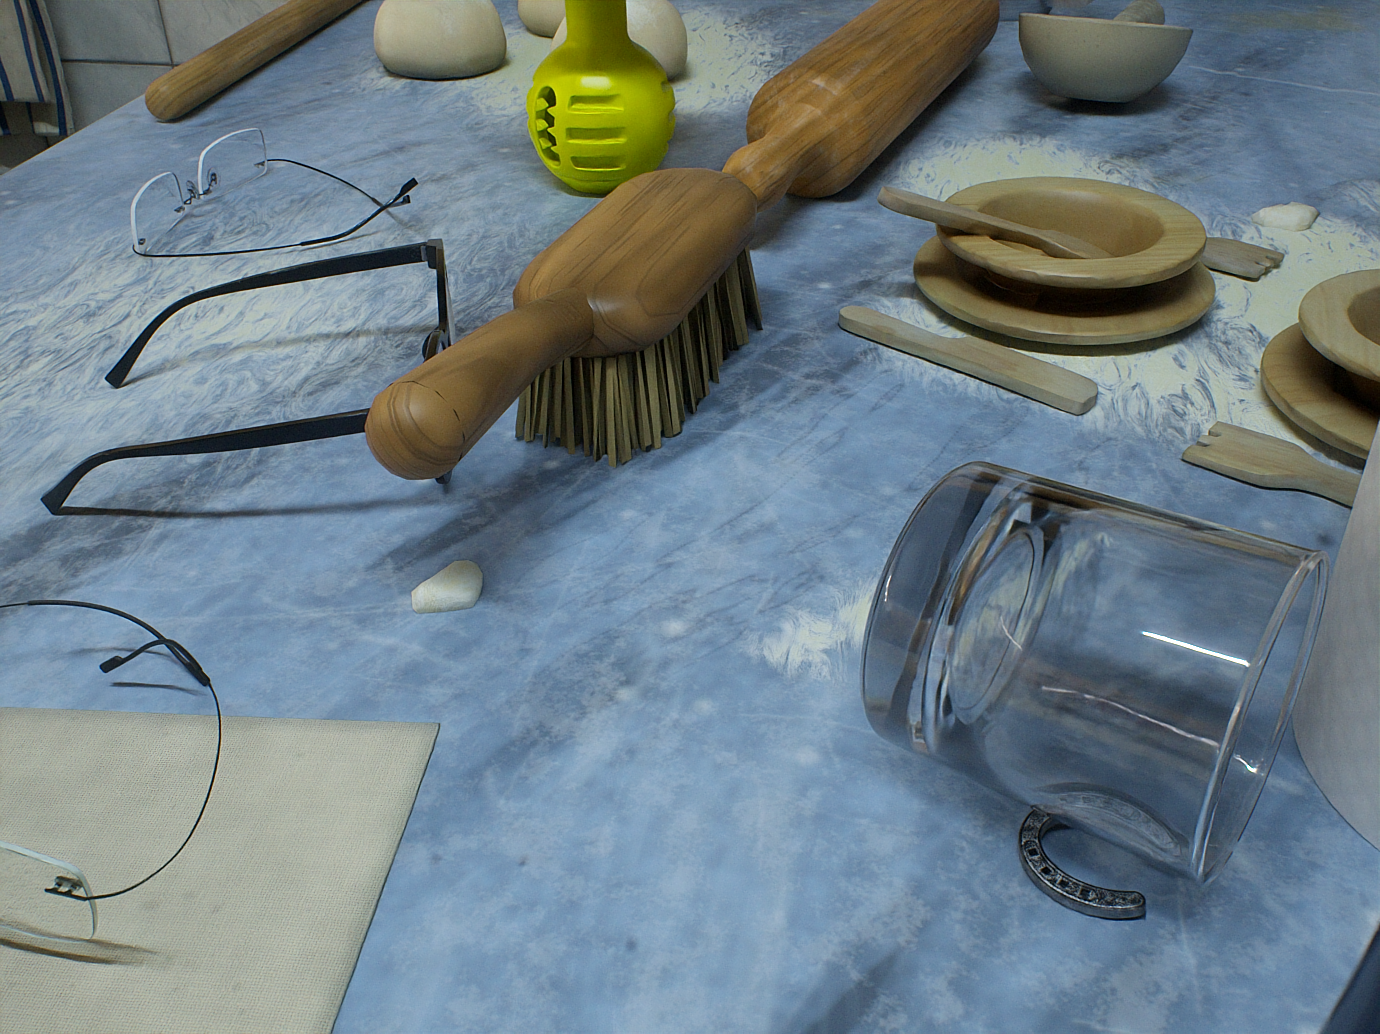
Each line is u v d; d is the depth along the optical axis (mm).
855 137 677
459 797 352
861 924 316
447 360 390
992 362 537
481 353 399
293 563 441
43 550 449
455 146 790
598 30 679
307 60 951
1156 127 802
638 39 852
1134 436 502
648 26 855
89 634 411
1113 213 611
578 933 315
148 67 1729
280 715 379
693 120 825
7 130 1760
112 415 525
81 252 663
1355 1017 106
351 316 598
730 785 354
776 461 490
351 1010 298
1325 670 346
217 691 388
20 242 675
